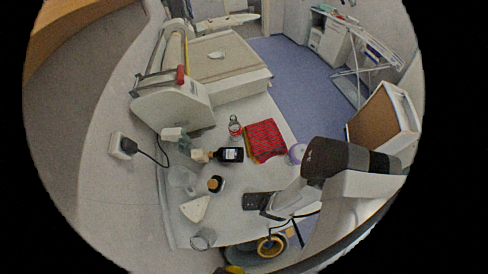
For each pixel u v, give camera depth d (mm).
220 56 753
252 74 631
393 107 379
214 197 386
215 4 1977
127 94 422
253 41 2641
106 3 130
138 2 605
